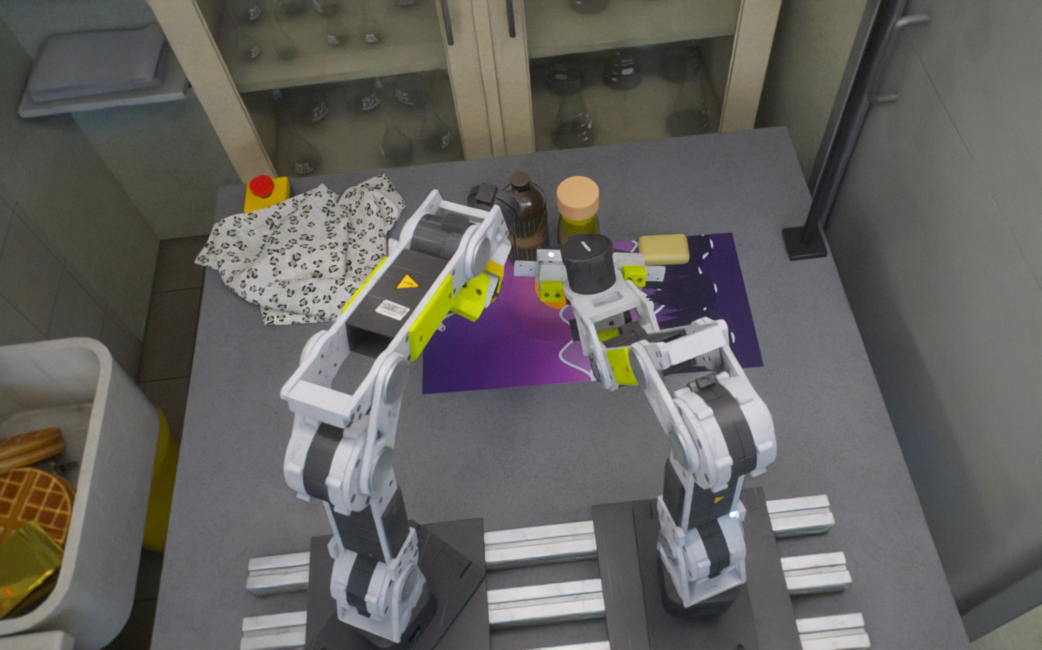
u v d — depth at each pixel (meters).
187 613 1.091
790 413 1.197
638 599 1.024
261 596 1.097
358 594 0.874
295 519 1.151
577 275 0.959
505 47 1.533
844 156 1.638
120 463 1.290
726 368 0.756
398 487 0.813
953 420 1.368
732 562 0.892
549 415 1.215
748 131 1.494
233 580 1.111
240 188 1.486
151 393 2.241
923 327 1.432
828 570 1.044
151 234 2.473
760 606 1.012
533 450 1.187
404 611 0.923
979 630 1.270
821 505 1.082
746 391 0.706
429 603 0.977
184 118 2.145
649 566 1.035
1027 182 1.095
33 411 1.457
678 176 1.446
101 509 1.218
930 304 1.397
